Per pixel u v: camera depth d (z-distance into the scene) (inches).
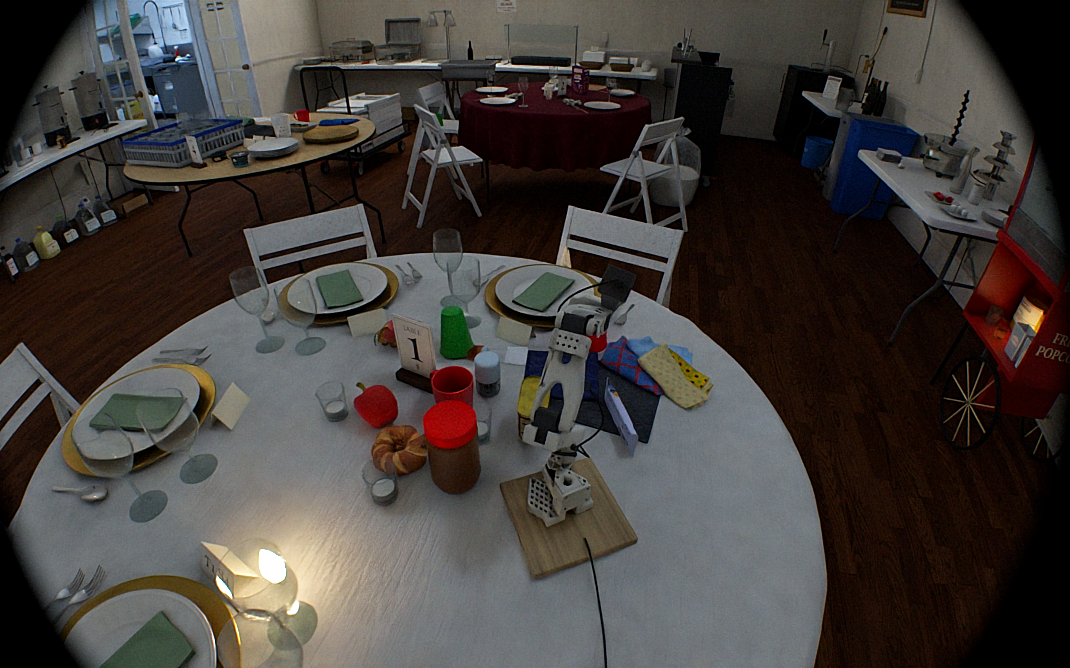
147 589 24.50
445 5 237.86
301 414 37.86
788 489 31.95
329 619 25.17
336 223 70.70
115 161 165.73
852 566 57.04
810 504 30.93
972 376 86.88
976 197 84.10
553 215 147.90
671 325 47.76
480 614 25.71
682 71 148.15
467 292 53.12
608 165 132.20
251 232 65.29
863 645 48.91
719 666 23.23
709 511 30.99
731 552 28.57
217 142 100.87
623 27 223.12
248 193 165.77
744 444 35.55
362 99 189.98
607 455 34.82
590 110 133.60
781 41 207.11
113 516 29.42
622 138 136.93
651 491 32.32
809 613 25.00
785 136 209.55
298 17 242.82
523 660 23.76
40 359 89.18
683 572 27.63
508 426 37.04
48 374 45.69
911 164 105.91
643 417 37.70
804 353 92.93
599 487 31.85
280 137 109.67
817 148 190.07
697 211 151.87
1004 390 65.97
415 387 40.55
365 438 35.95
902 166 101.31
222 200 160.88
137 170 94.94
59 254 130.27
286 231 67.54
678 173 132.16
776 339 96.64
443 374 37.93
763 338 96.89
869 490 66.43
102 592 24.35
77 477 31.72
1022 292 70.53
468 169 184.55
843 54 201.91
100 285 114.07
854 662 47.49
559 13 226.91
